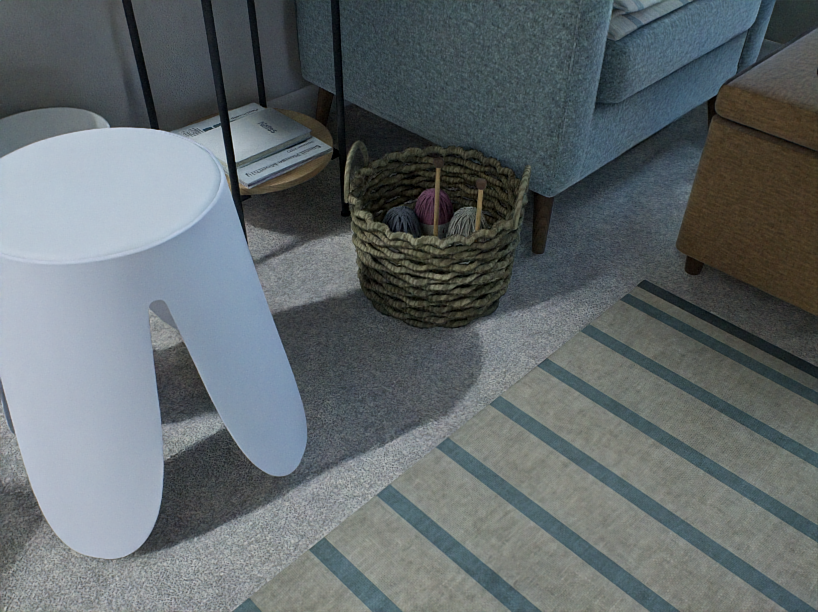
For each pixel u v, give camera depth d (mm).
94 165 1008
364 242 1436
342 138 1637
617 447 1265
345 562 1104
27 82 1543
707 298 1558
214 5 1751
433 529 1146
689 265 1602
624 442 1273
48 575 1092
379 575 1090
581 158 1504
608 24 1361
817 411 1330
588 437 1280
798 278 1423
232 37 1822
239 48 1849
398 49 1617
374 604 1058
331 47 1769
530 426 1296
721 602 1068
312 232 1711
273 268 1614
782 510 1180
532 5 1342
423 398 1346
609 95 1469
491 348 1442
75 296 891
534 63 1394
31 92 1557
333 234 1707
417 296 1434
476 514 1166
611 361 1413
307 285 1574
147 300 920
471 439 1273
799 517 1172
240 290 1038
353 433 1286
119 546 1097
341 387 1363
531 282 1590
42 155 1026
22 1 1470
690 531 1150
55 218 918
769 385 1374
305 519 1162
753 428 1300
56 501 1080
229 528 1149
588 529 1150
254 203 1794
